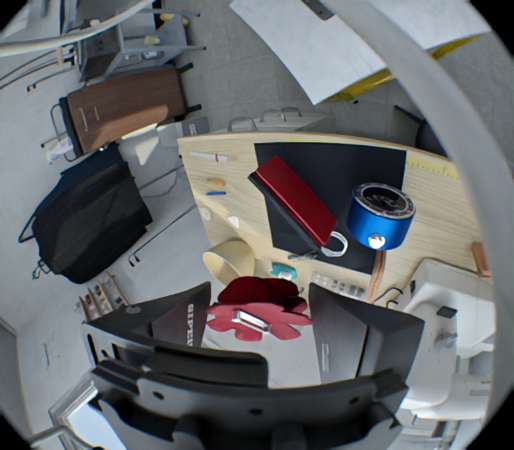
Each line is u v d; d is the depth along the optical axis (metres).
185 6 0.747
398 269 0.337
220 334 0.664
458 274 0.208
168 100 1.157
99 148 1.012
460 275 0.204
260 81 0.959
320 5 0.158
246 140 0.402
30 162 0.597
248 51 0.856
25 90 0.364
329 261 0.459
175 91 1.170
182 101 1.308
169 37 0.840
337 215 0.373
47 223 0.627
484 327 0.137
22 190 0.588
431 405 0.095
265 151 0.391
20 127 0.450
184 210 1.501
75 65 0.591
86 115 0.730
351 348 0.054
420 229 0.263
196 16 0.775
